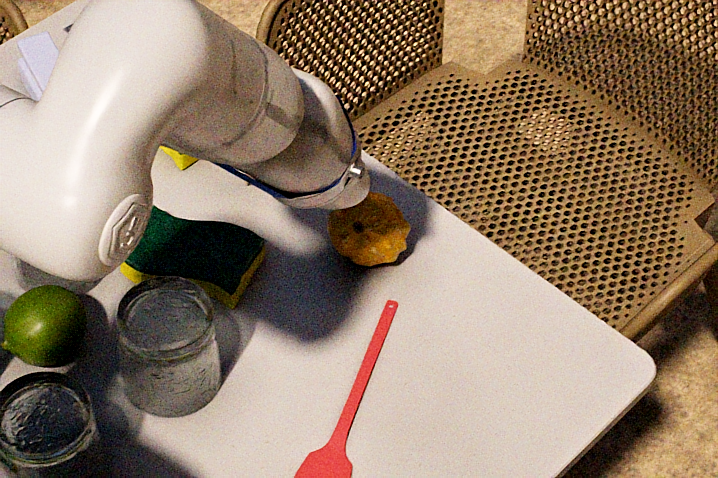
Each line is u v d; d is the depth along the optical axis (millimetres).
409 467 1111
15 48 1401
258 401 1145
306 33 1658
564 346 1192
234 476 1100
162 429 1124
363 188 1044
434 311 1211
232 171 975
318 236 1259
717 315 1864
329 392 1154
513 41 2531
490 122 1777
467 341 1192
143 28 715
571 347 1192
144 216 745
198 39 730
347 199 1040
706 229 2263
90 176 710
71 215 708
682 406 2042
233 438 1122
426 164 1720
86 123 710
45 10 2538
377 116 1765
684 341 2118
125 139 714
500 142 1758
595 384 1169
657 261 1647
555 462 1119
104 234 720
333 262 1241
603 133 1773
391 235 1192
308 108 923
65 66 720
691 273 1357
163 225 1227
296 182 951
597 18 1752
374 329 1196
